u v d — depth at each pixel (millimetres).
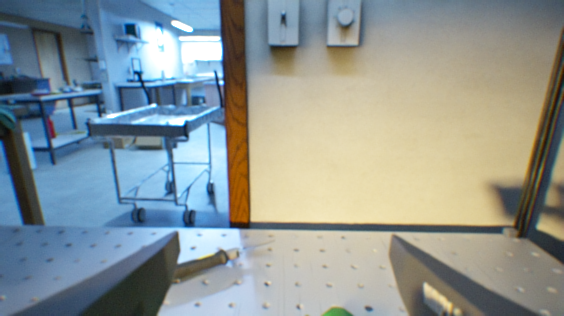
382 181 862
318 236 669
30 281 521
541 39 748
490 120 807
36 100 3460
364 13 739
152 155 4106
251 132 828
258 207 891
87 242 639
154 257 102
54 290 500
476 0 726
